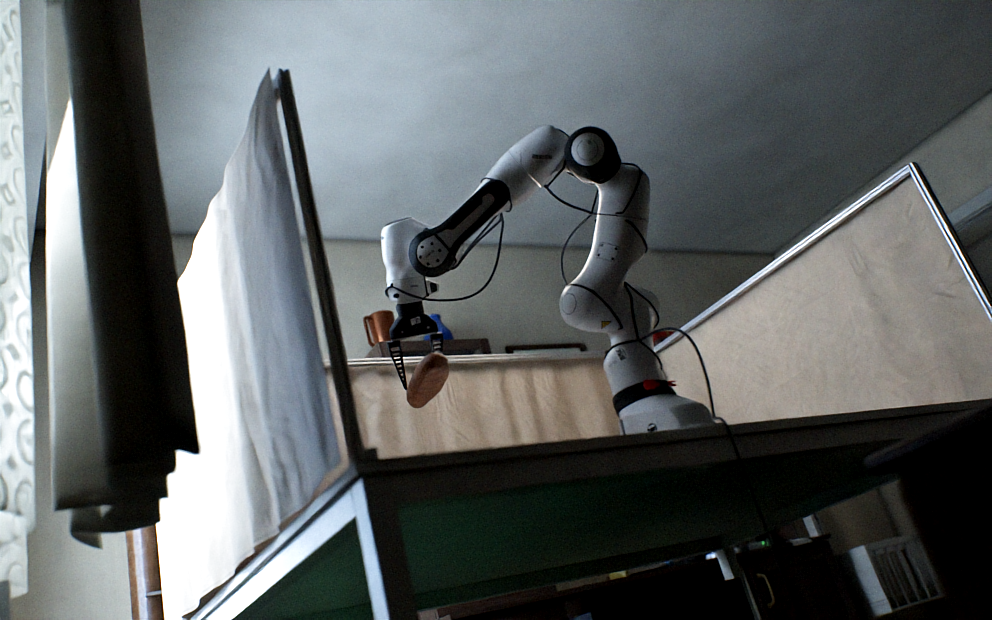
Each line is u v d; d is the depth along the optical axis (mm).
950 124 4699
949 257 2475
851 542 4758
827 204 5247
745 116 4126
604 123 3880
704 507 2398
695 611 1853
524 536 2074
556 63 3425
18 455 1234
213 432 1860
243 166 1685
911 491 1046
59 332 1377
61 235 1459
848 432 1821
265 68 3048
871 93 4229
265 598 1678
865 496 4988
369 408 2781
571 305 1807
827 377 2811
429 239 1852
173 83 3000
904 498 1058
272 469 1498
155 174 1310
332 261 4107
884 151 4814
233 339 1710
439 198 4088
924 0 3667
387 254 1954
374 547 1215
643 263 5097
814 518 4274
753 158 4509
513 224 4489
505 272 4570
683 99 3869
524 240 4676
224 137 3317
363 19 2959
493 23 3135
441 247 1849
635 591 3751
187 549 2013
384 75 3235
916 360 2567
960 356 2448
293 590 1937
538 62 3391
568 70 3482
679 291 5120
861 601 4083
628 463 1501
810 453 1777
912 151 4886
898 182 2616
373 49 3099
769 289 3014
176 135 3239
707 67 3701
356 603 2351
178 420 1085
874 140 4669
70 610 2933
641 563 2892
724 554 3085
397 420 2811
